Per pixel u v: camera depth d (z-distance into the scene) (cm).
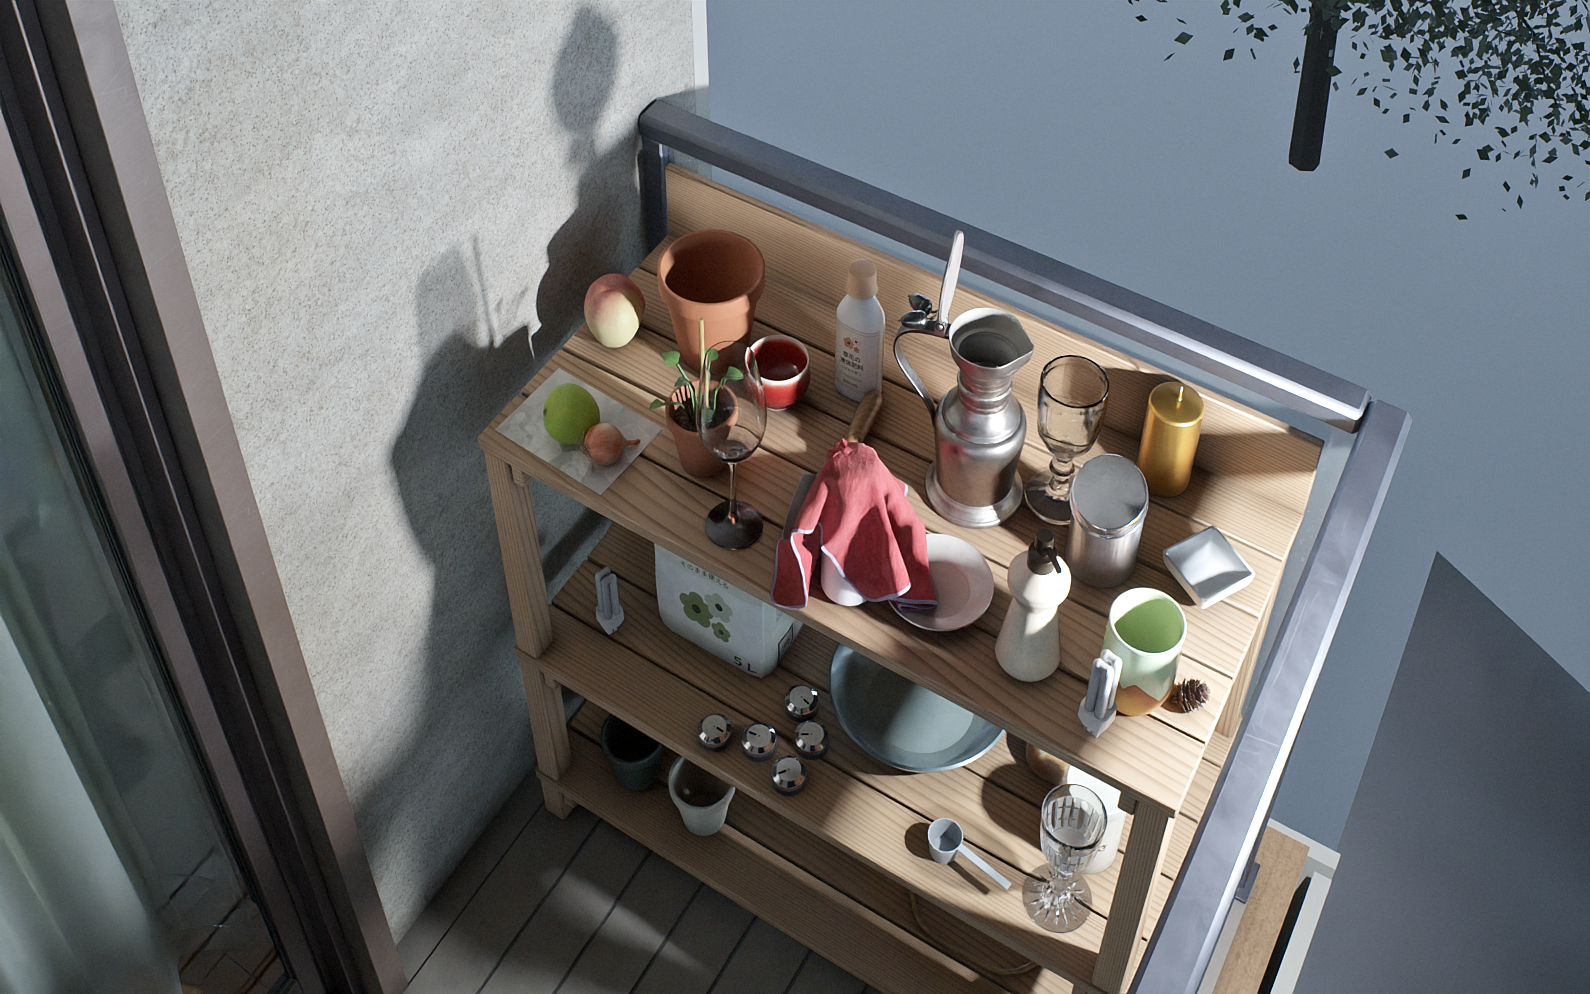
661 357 200.9
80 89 124.6
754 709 209.3
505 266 195.2
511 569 205.1
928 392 179.7
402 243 175.4
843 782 201.6
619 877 233.2
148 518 158.2
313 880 199.1
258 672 173.1
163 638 164.8
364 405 178.7
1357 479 165.7
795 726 207.5
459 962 223.6
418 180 174.3
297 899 204.4
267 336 160.2
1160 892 190.5
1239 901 229.7
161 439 150.2
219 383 148.5
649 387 197.2
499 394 203.5
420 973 222.4
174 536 159.8
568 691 249.2
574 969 223.1
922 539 173.2
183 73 138.6
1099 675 155.7
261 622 165.8
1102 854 189.6
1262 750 142.7
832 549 165.0
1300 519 182.1
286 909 203.6
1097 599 174.1
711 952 225.0
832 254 202.4
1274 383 176.7
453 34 171.3
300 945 209.4
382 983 214.2
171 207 142.6
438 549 202.3
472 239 187.1
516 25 181.0
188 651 170.3
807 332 204.1
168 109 138.4
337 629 187.8
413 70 167.3
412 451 190.1
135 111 128.5
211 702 176.6
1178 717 163.3
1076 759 160.3
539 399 195.7
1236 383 179.6
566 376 198.5
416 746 212.9
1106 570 173.1
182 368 143.3
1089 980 182.7
